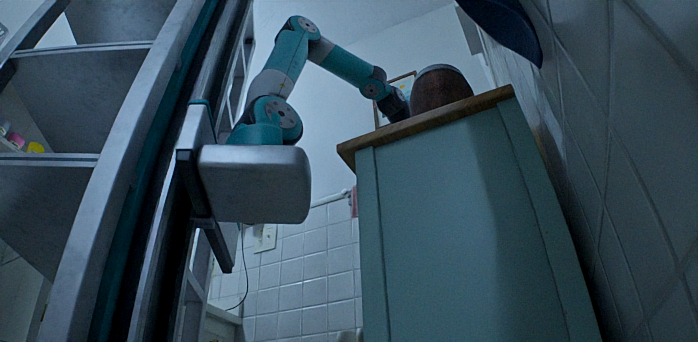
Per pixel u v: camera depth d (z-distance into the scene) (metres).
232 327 1.514
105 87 0.681
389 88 1.071
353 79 1.027
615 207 0.274
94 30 0.850
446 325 0.465
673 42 0.118
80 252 0.390
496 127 0.586
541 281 0.438
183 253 0.640
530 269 0.452
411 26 2.066
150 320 0.541
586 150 0.321
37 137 1.402
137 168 0.532
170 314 0.573
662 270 0.195
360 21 2.117
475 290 0.472
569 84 0.307
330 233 1.570
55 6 0.723
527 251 0.466
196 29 0.748
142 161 0.541
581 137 0.325
